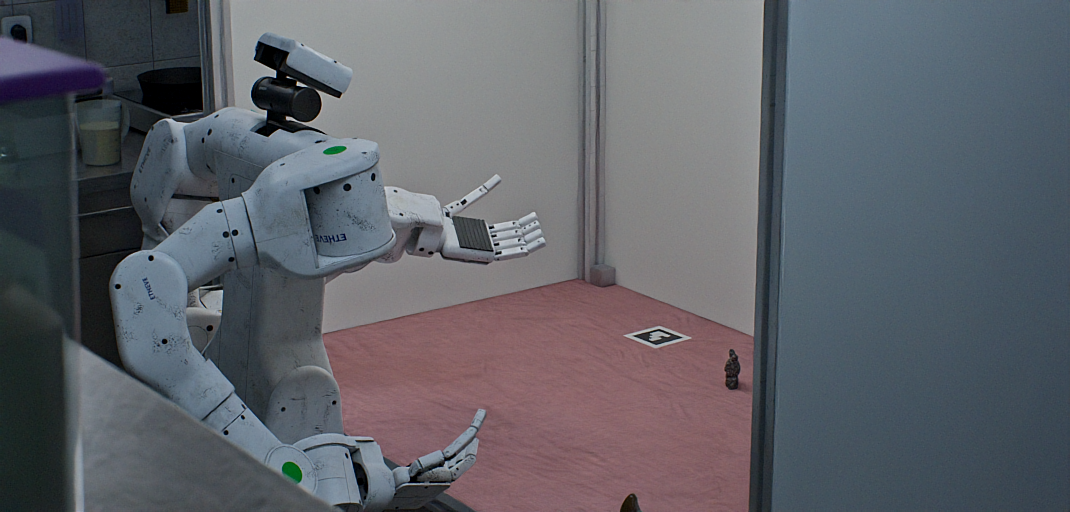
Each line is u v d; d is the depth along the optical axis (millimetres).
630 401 3165
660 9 3555
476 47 3577
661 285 3691
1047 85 2308
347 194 2279
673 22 3530
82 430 496
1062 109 2335
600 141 3756
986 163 2272
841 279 2164
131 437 491
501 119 3650
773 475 2175
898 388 2267
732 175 3463
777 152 2080
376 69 3456
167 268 2210
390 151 3514
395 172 3531
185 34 5303
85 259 4504
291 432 2496
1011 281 2350
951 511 2381
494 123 3642
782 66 2051
